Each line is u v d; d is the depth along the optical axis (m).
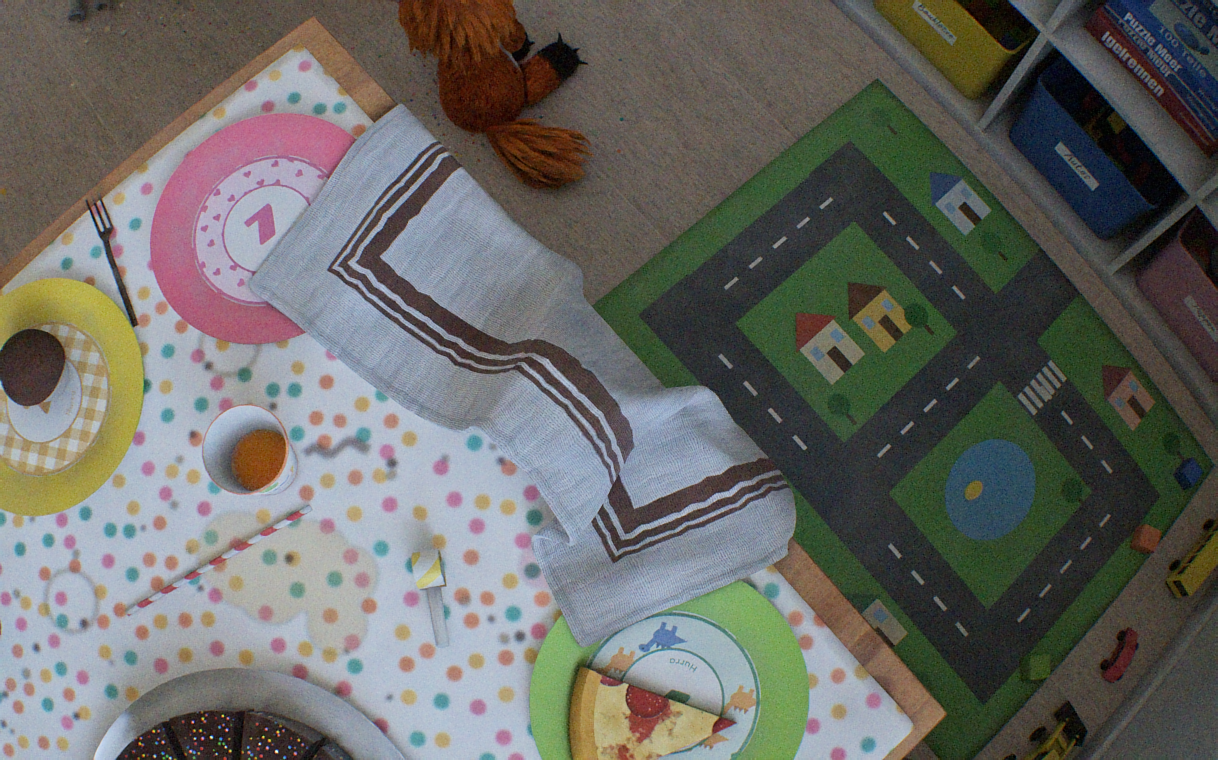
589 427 0.825
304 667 0.859
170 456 0.901
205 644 0.861
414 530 0.889
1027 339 1.721
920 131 1.815
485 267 0.943
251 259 0.946
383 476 0.900
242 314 0.925
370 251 0.931
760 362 1.704
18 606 0.863
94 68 1.842
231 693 0.840
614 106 1.820
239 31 1.858
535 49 1.847
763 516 0.887
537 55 1.774
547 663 0.852
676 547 0.876
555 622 0.872
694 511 0.892
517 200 1.773
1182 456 1.672
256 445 0.877
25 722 0.836
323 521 0.890
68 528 0.883
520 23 1.692
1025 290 1.743
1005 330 1.724
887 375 1.702
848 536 1.636
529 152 1.672
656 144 1.802
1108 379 1.705
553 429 0.822
